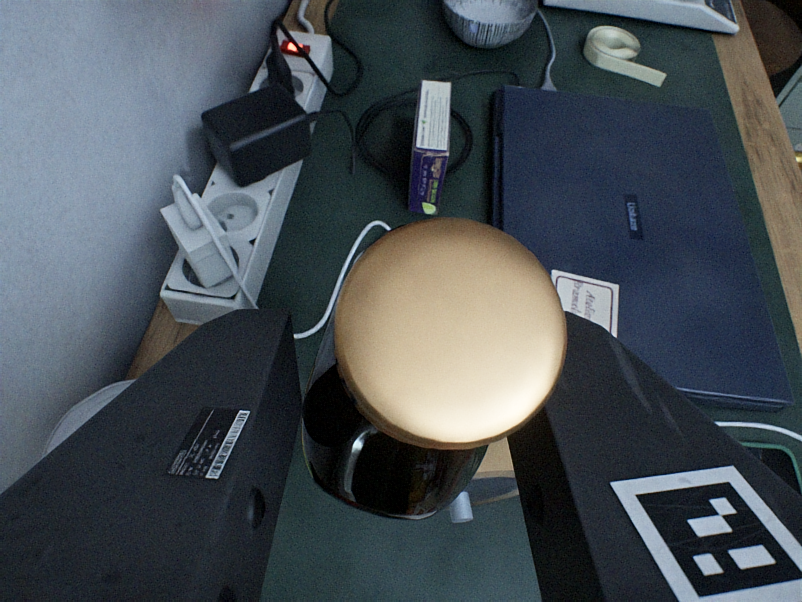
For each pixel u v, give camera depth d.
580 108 0.524
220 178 0.432
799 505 0.064
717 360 0.388
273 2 0.634
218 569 0.061
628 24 0.644
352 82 0.562
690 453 0.071
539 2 0.659
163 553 0.059
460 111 0.547
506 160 0.482
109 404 0.079
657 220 0.454
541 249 0.432
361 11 0.630
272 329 0.095
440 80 0.567
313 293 0.427
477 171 0.504
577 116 0.518
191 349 0.090
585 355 0.089
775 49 1.125
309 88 0.494
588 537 0.060
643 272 0.425
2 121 0.266
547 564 0.076
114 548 0.059
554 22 0.638
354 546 0.333
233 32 0.532
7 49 0.262
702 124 0.521
